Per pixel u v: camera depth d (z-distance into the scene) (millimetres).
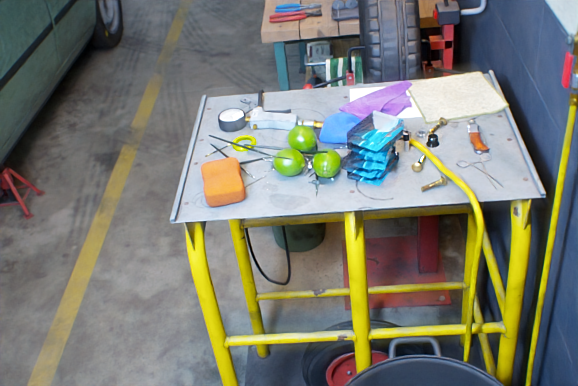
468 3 2340
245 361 2435
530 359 1601
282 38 2531
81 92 4242
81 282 2862
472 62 2340
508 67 1833
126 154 3613
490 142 1520
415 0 1833
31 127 3963
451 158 1489
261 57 4341
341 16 2547
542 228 1610
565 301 1470
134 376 2439
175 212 1434
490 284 2299
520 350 1924
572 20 1302
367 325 1634
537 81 1566
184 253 2934
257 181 1504
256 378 2365
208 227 3055
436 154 1507
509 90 1841
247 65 4275
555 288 1538
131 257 2953
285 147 1598
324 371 2069
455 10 1996
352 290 1561
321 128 1627
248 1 5109
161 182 3374
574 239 1378
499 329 1632
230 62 4335
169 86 4171
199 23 4886
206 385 2372
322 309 2589
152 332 2595
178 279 2810
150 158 3557
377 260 2756
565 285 1462
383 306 2558
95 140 3765
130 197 3303
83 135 3823
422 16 2469
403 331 1655
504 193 1375
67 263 2970
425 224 2508
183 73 4289
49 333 2653
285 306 2623
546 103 1510
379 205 1390
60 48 3751
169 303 2707
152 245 3000
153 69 4382
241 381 2368
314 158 1465
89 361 2518
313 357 2034
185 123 3799
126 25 5011
